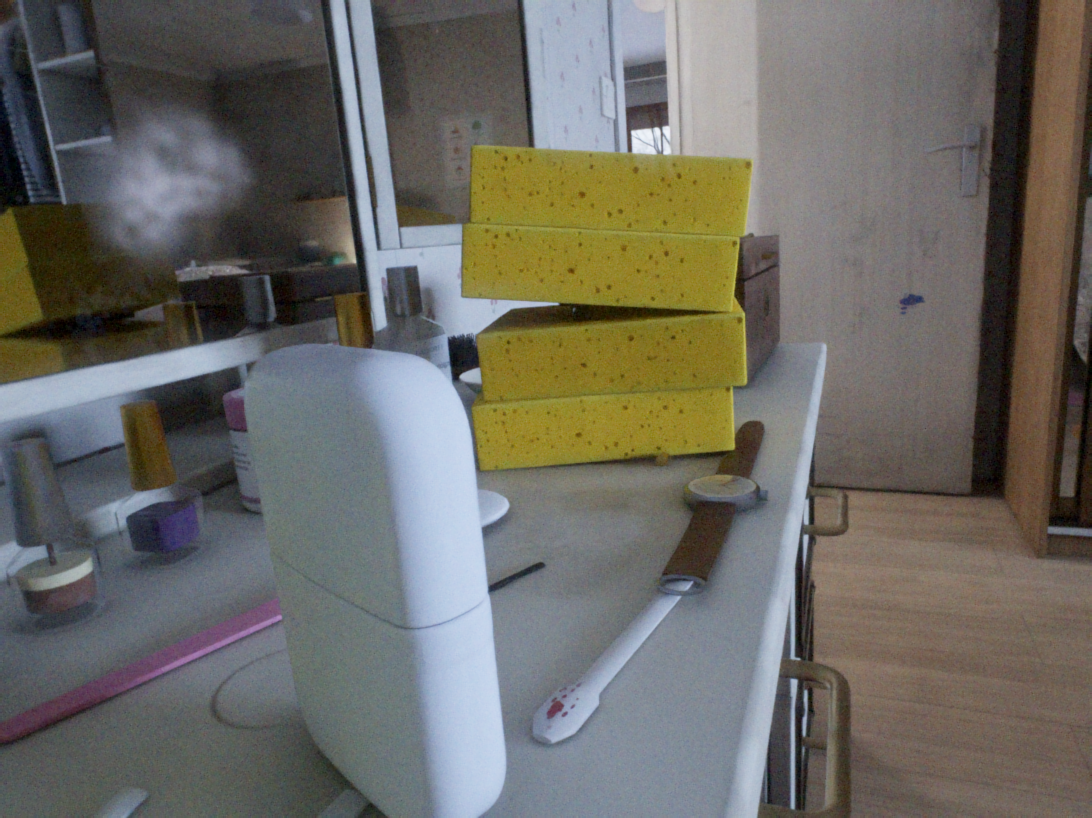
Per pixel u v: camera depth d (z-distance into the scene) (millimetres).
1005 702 1325
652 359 403
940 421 2247
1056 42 1753
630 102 7484
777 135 2229
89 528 359
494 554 313
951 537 2002
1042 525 1823
